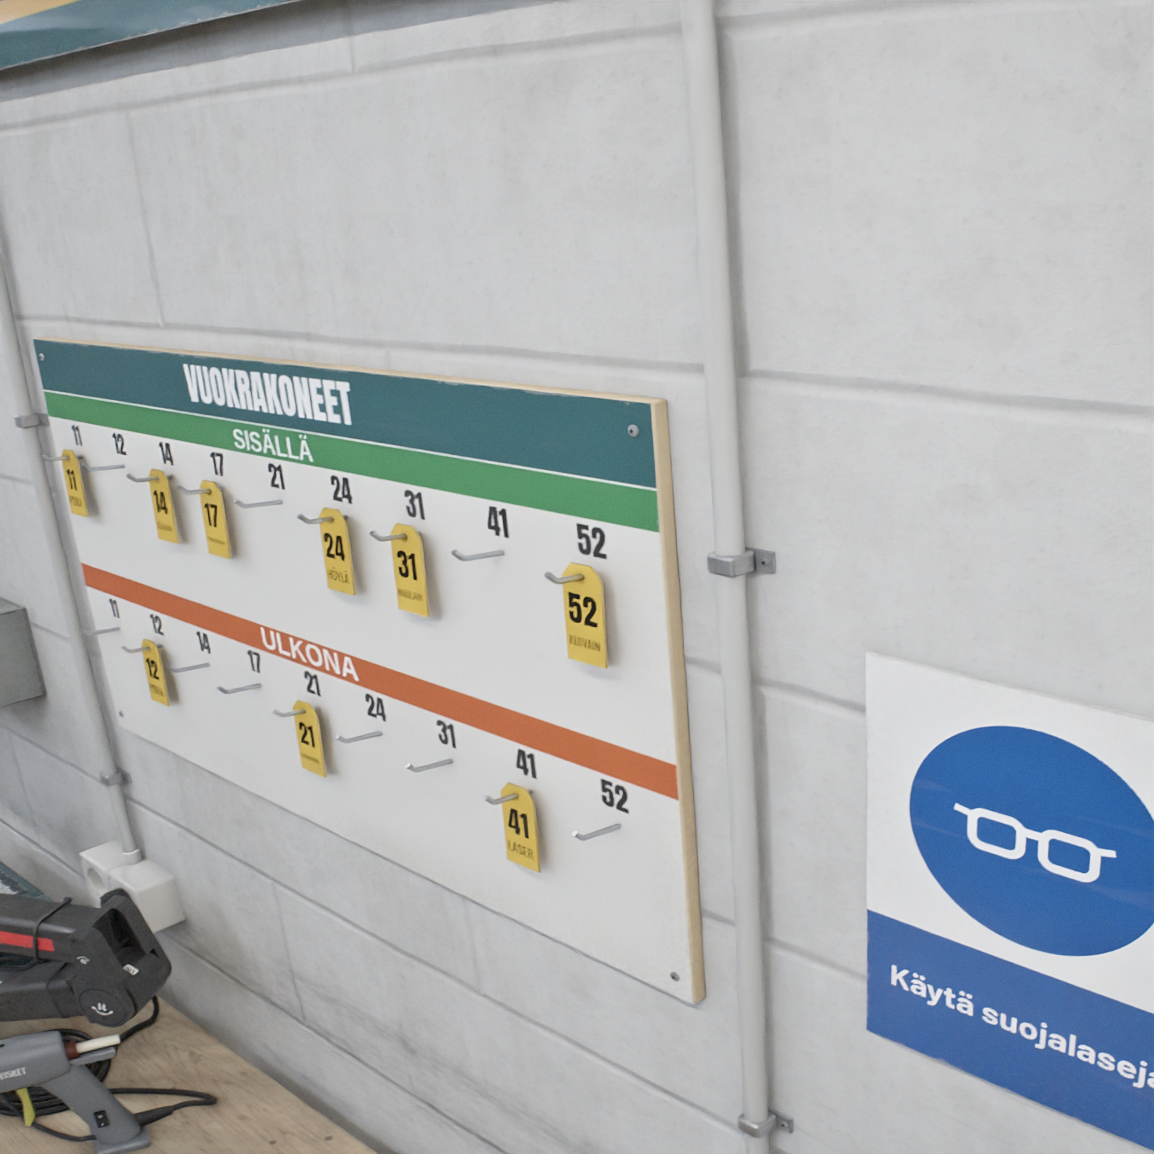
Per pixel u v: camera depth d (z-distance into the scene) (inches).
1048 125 23.64
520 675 38.40
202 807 57.27
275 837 53.43
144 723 57.33
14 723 70.36
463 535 38.11
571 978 42.53
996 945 30.22
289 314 41.33
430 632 40.71
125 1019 54.10
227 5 36.27
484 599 38.40
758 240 28.76
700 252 28.85
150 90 42.75
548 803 39.46
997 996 30.66
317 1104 59.69
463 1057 49.00
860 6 25.30
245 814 54.61
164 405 47.39
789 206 27.94
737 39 27.42
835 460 29.28
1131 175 22.93
